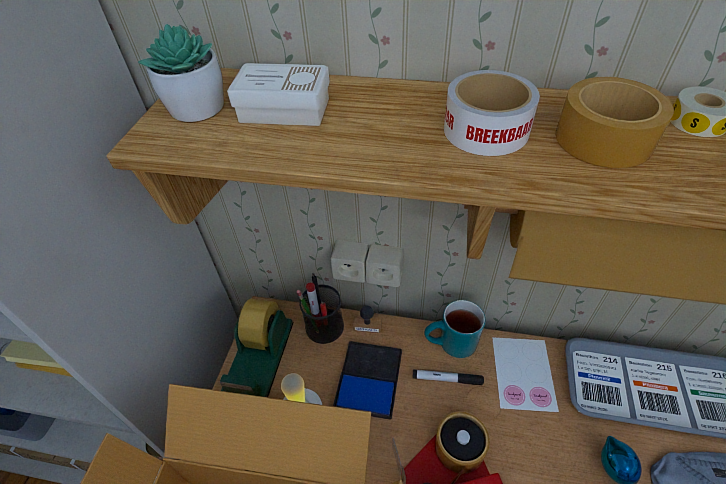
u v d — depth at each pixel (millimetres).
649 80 569
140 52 676
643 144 464
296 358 937
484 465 786
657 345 960
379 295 1015
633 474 728
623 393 860
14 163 519
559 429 824
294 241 932
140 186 740
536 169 489
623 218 459
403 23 574
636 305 880
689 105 511
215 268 1027
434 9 555
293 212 869
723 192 455
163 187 620
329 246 923
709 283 576
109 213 678
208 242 990
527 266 615
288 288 1063
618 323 931
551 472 777
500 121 474
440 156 510
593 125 464
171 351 888
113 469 606
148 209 767
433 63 605
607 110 533
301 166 506
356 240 894
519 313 968
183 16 622
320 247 931
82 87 601
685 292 594
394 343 952
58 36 557
